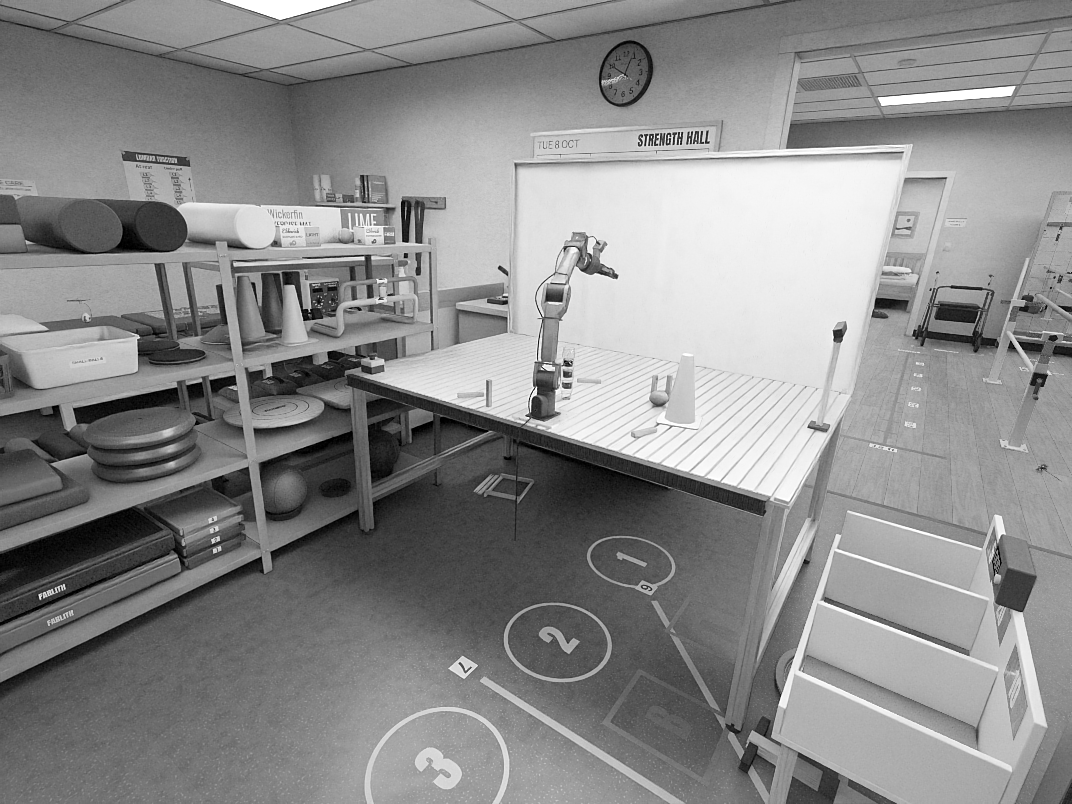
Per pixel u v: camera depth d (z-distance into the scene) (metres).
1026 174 6.614
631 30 3.076
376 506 2.801
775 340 2.357
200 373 1.882
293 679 1.764
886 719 1.119
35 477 1.669
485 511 2.789
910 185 10.949
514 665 1.846
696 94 2.963
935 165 7.064
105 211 1.595
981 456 3.688
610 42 3.157
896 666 1.362
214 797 1.411
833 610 1.417
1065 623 2.150
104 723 1.601
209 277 4.666
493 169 3.828
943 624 1.550
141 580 1.931
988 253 6.979
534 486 3.063
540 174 2.821
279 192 4.997
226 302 1.900
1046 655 1.984
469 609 2.098
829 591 1.709
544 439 1.732
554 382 1.782
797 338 2.301
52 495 1.673
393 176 4.391
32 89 3.570
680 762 1.540
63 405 3.508
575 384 2.237
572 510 2.827
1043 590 2.340
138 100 4.023
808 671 1.422
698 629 2.038
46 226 1.575
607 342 2.833
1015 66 4.800
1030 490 3.232
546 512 2.799
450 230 4.188
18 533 1.582
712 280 2.449
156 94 4.103
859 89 5.730
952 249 7.169
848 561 1.654
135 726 1.594
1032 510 3.003
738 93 2.847
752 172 2.250
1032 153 6.543
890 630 1.350
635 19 2.933
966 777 1.060
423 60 3.873
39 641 1.729
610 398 2.101
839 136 7.564
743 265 2.360
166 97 4.156
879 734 1.135
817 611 1.442
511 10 2.864
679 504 2.925
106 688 1.714
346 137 4.590
